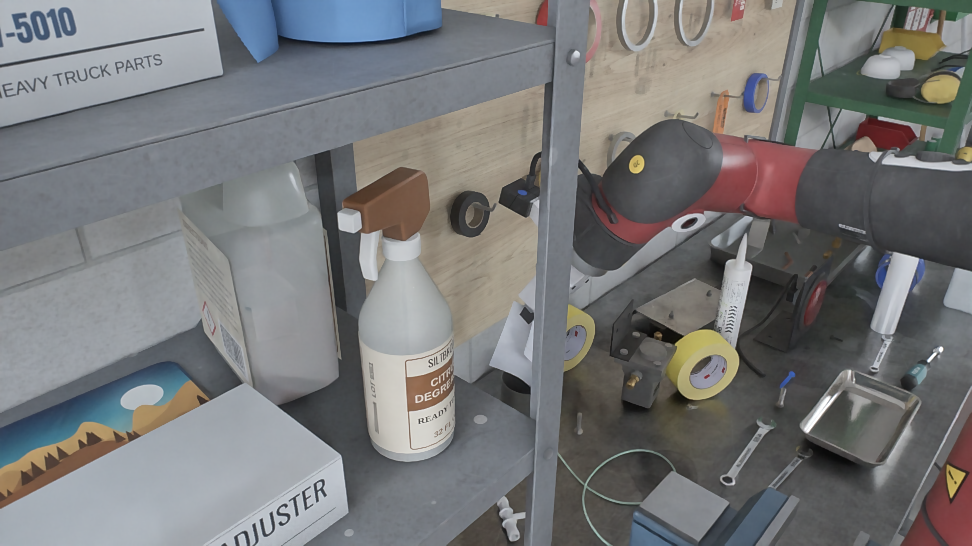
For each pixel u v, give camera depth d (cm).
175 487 58.9
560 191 60.4
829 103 217.1
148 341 89.0
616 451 128.1
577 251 81.1
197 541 54.3
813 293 150.3
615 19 133.8
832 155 73.3
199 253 78.0
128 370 83.8
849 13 241.5
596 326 162.6
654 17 136.0
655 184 72.0
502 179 124.5
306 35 50.1
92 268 80.8
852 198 69.6
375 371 66.6
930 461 126.7
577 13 54.0
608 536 111.9
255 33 46.6
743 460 125.5
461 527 67.7
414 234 63.8
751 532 89.8
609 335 159.6
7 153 31.7
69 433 74.3
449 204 116.3
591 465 125.1
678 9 142.2
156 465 61.0
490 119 116.9
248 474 60.2
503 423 76.5
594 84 135.7
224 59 47.0
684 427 133.7
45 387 81.4
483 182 120.9
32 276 76.4
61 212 31.9
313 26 49.6
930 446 130.0
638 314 167.1
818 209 73.1
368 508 66.3
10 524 55.5
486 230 125.9
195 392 80.2
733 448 129.0
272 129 38.4
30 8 34.0
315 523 62.8
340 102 41.1
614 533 112.4
